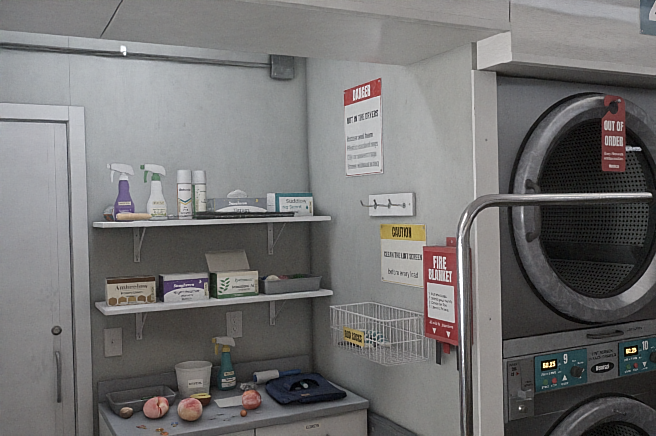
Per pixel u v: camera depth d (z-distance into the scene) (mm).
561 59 2005
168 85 2823
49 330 2617
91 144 2684
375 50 2127
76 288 2648
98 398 2672
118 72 2731
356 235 2724
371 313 2634
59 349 2634
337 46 2062
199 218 2634
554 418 2202
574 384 2223
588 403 2250
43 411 2608
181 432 2289
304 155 3108
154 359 2799
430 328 2188
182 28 1817
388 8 1730
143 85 2776
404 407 2439
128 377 2751
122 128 2738
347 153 2766
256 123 3001
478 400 2055
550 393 2194
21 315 2572
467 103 2068
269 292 2778
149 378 2762
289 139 3074
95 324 2692
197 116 2879
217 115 2919
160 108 2808
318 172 3024
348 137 2754
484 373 2053
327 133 2932
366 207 2645
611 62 2106
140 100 2771
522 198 1301
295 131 3087
